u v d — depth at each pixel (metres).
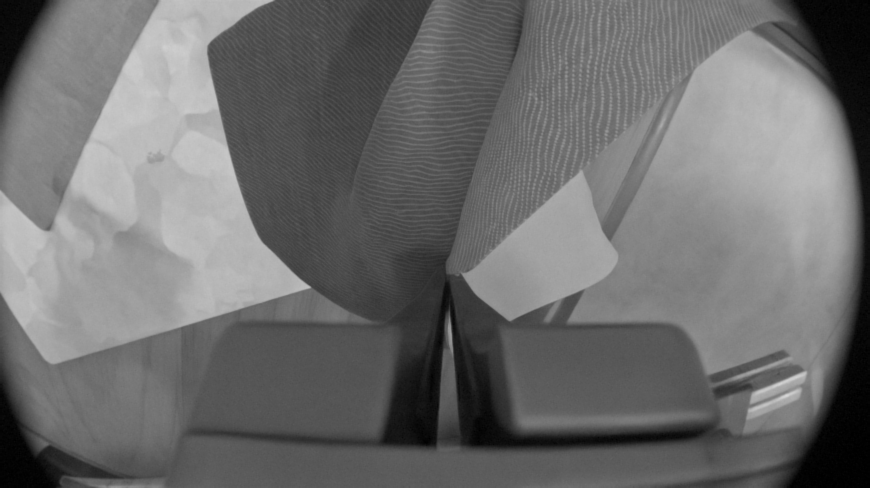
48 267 0.237
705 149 0.933
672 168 0.956
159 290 0.242
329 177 0.207
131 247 0.230
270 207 0.213
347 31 0.172
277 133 0.199
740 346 1.197
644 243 1.044
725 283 1.095
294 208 0.211
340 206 0.200
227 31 0.168
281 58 0.177
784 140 0.914
